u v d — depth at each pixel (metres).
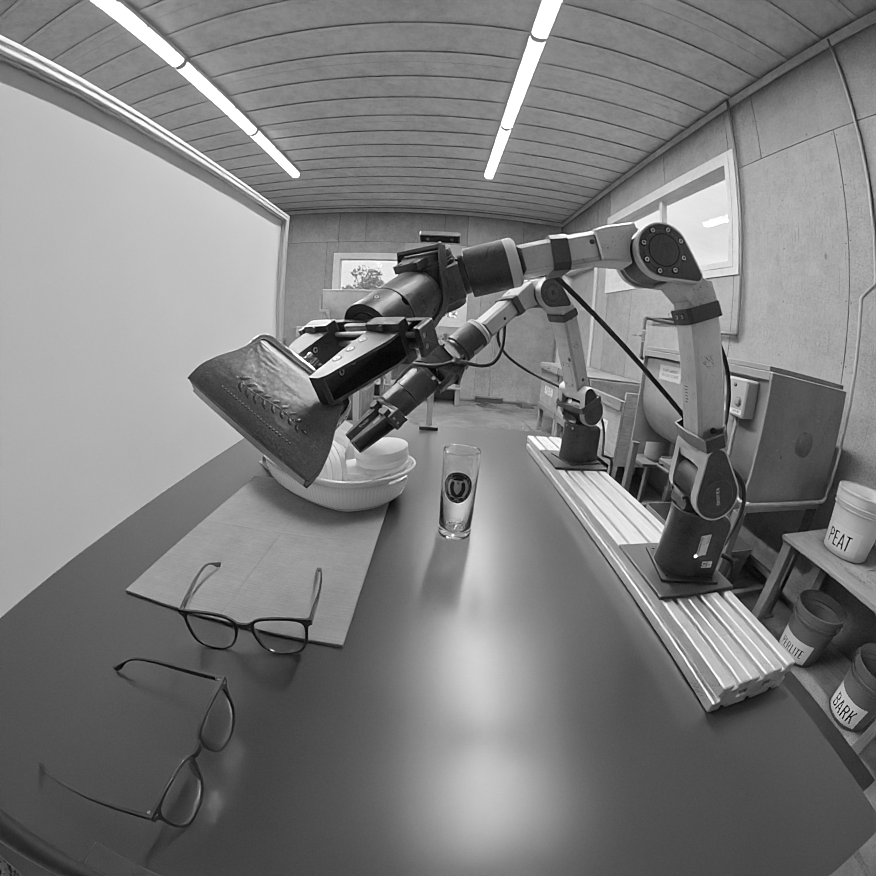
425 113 2.525
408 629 0.397
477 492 0.782
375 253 5.532
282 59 1.666
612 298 3.719
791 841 0.079
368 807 0.192
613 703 0.284
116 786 0.147
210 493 0.680
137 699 0.237
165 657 0.297
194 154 0.559
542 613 0.426
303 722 0.263
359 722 0.271
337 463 0.638
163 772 0.178
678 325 0.383
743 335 1.789
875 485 0.845
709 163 1.797
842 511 0.813
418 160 3.542
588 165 3.107
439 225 5.389
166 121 2.137
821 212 1.006
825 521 1.117
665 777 0.192
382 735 0.260
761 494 1.060
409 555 0.546
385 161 3.589
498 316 0.693
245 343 0.994
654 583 0.403
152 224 0.522
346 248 5.526
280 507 0.650
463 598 0.456
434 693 0.310
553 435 3.877
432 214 5.345
